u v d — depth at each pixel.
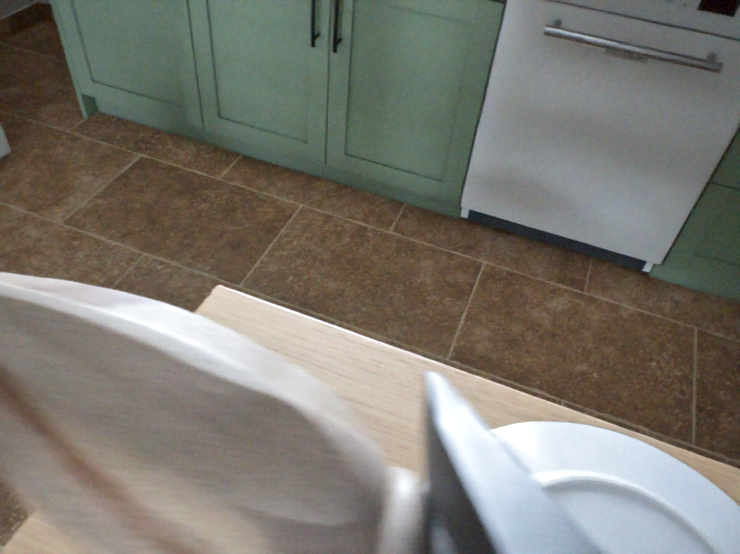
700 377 1.640
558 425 0.470
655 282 1.884
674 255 1.756
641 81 1.470
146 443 0.078
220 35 1.856
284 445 0.085
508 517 0.068
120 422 0.079
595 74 1.499
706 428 1.531
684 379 1.632
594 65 1.486
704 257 1.730
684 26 1.361
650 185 1.629
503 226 1.955
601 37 1.392
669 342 1.719
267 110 1.972
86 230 1.878
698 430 1.525
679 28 1.372
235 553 0.081
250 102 1.976
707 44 1.370
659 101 1.484
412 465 0.443
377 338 1.660
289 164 2.153
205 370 0.084
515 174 1.757
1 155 2.020
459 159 1.815
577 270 1.898
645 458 0.453
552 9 1.441
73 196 1.984
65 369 0.081
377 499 0.089
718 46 1.364
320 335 0.520
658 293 1.852
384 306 1.742
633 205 1.684
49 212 1.923
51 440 0.081
